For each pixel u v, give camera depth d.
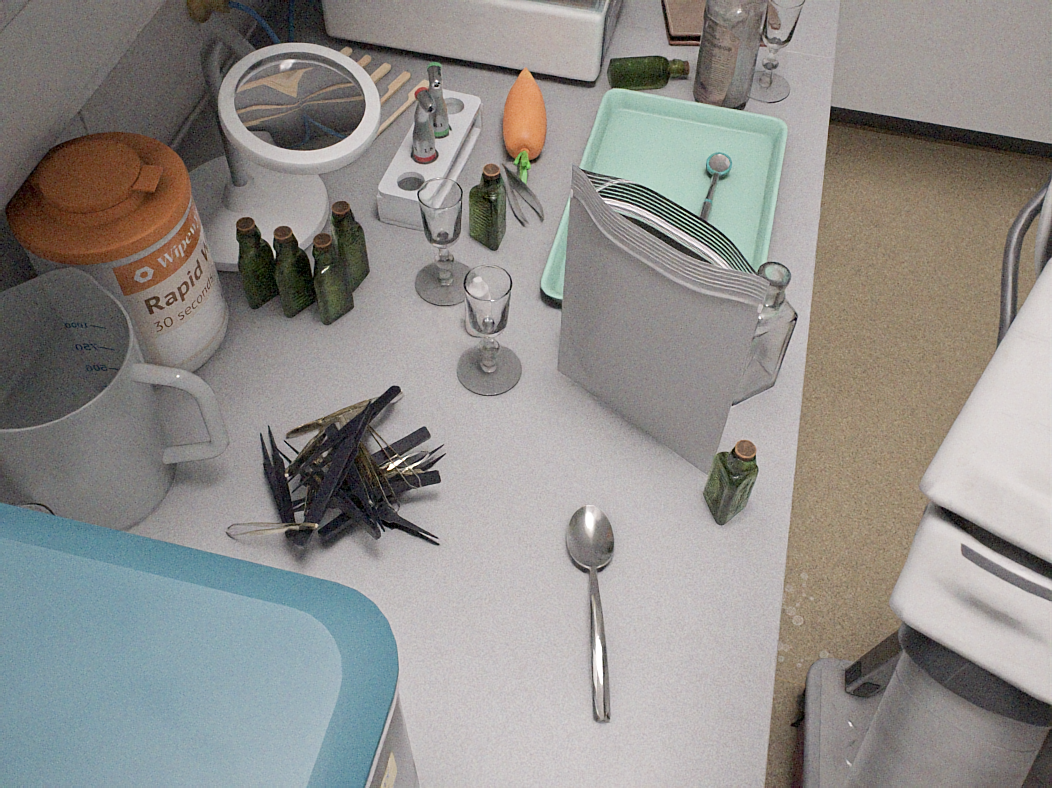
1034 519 0.324
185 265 0.749
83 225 0.699
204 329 0.803
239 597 0.416
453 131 0.952
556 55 1.025
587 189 0.662
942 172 2.348
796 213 0.955
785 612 1.694
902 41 2.156
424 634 0.701
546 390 0.826
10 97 0.673
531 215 0.943
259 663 0.400
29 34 0.679
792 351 0.857
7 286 0.786
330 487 0.714
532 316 0.871
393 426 0.801
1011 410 0.342
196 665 0.398
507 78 1.061
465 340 0.854
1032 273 2.167
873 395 1.964
